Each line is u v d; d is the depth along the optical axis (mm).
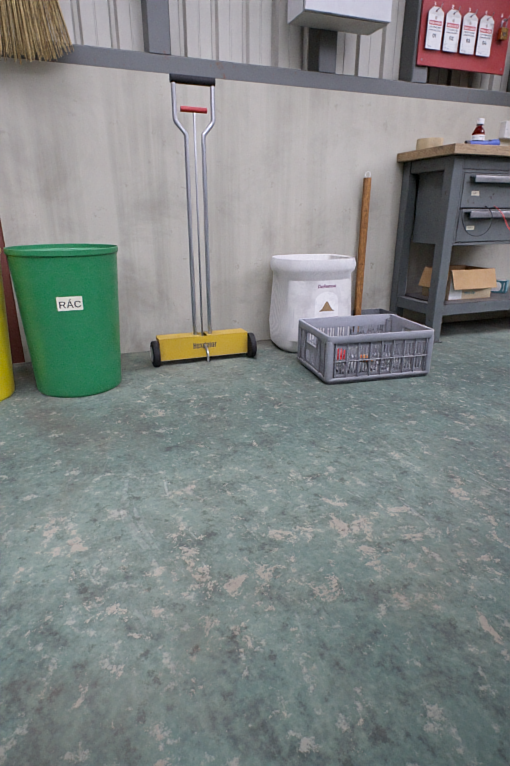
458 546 834
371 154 2097
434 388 1587
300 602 714
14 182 1663
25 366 1812
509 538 855
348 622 679
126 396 1516
